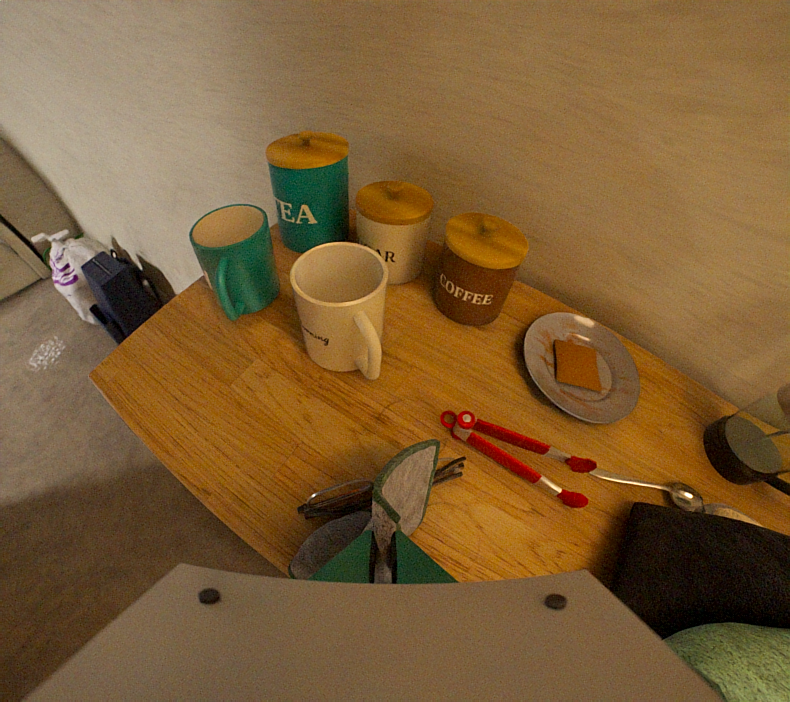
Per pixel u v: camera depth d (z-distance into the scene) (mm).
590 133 280
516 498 283
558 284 430
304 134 343
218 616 71
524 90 285
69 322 1484
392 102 369
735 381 350
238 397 321
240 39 388
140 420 299
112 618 837
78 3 506
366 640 68
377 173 461
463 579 246
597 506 280
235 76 441
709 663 150
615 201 314
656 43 212
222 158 605
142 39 477
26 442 1117
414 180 439
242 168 598
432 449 245
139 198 947
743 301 291
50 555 912
